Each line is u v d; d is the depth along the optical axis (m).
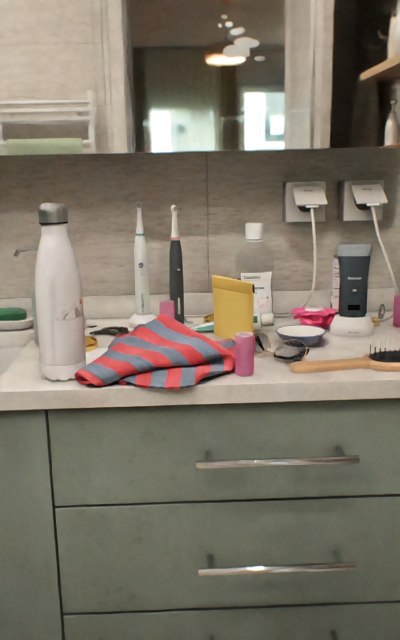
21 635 1.048
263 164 1.355
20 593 1.031
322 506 1.014
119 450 0.983
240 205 1.372
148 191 1.360
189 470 0.994
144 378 0.957
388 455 0.999
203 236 1.385
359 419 0.984
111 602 1.040
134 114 1.205
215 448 0.987
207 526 1.016
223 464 0.946
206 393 0.955
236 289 1.157
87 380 0.968
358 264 1.189
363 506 1.017
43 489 0.993
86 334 1.268
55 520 1.020
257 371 1.010
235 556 1.029
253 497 1.007
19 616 1.040
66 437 0.976
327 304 1.411
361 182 1.326
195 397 0.955
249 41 1.160
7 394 0.945
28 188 1.351
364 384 0.959
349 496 1.018
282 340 1.157
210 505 1.008
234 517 1.014
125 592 1.037
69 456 0.982
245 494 1.006
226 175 1.358
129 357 0.970
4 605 1.035
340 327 1.211
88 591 1.034
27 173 1.344
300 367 0.994
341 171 1.364
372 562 1.039
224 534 1.020
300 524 1.020
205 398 0.956
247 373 0.985
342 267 1.197
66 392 0.947
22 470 0.985
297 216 1.337
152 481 0.996
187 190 1.362
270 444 0.988
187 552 1.025
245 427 0.981
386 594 1.053
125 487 0.997
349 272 1.193
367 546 1.032
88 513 1.004
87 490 0.996
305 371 0.995
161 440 0.981
